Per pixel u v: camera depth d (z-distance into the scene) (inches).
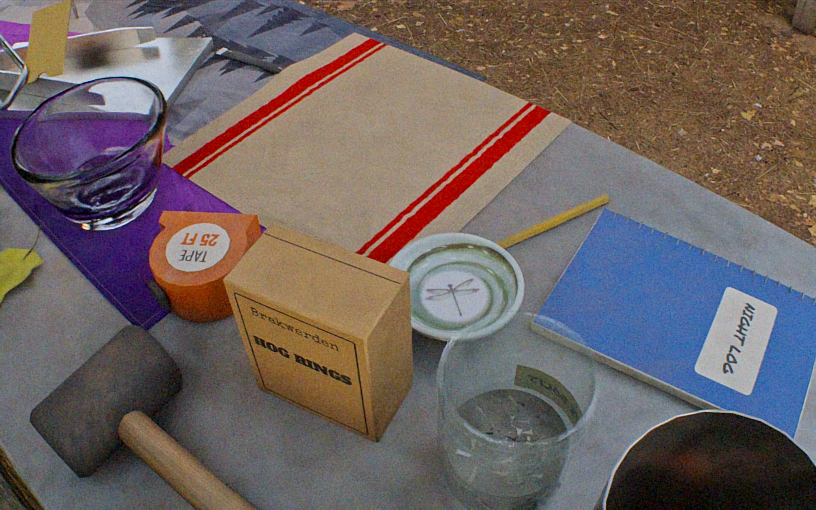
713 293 19.72
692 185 23.47
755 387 17.46
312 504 16.02
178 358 18.89
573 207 22.74
